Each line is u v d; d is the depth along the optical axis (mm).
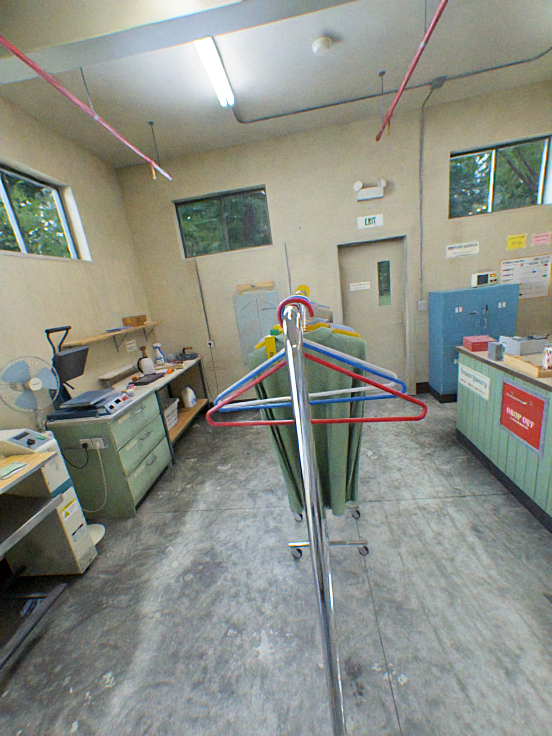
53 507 1739
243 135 3389
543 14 2307
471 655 1347
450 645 1389
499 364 2165
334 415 1165
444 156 3434
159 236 3944
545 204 3474
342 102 3001
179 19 1576
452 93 3151
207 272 4023
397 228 3681
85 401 2338
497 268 3710
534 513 1995
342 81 2710
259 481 2784
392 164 3498
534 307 3799
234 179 3682
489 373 2335
